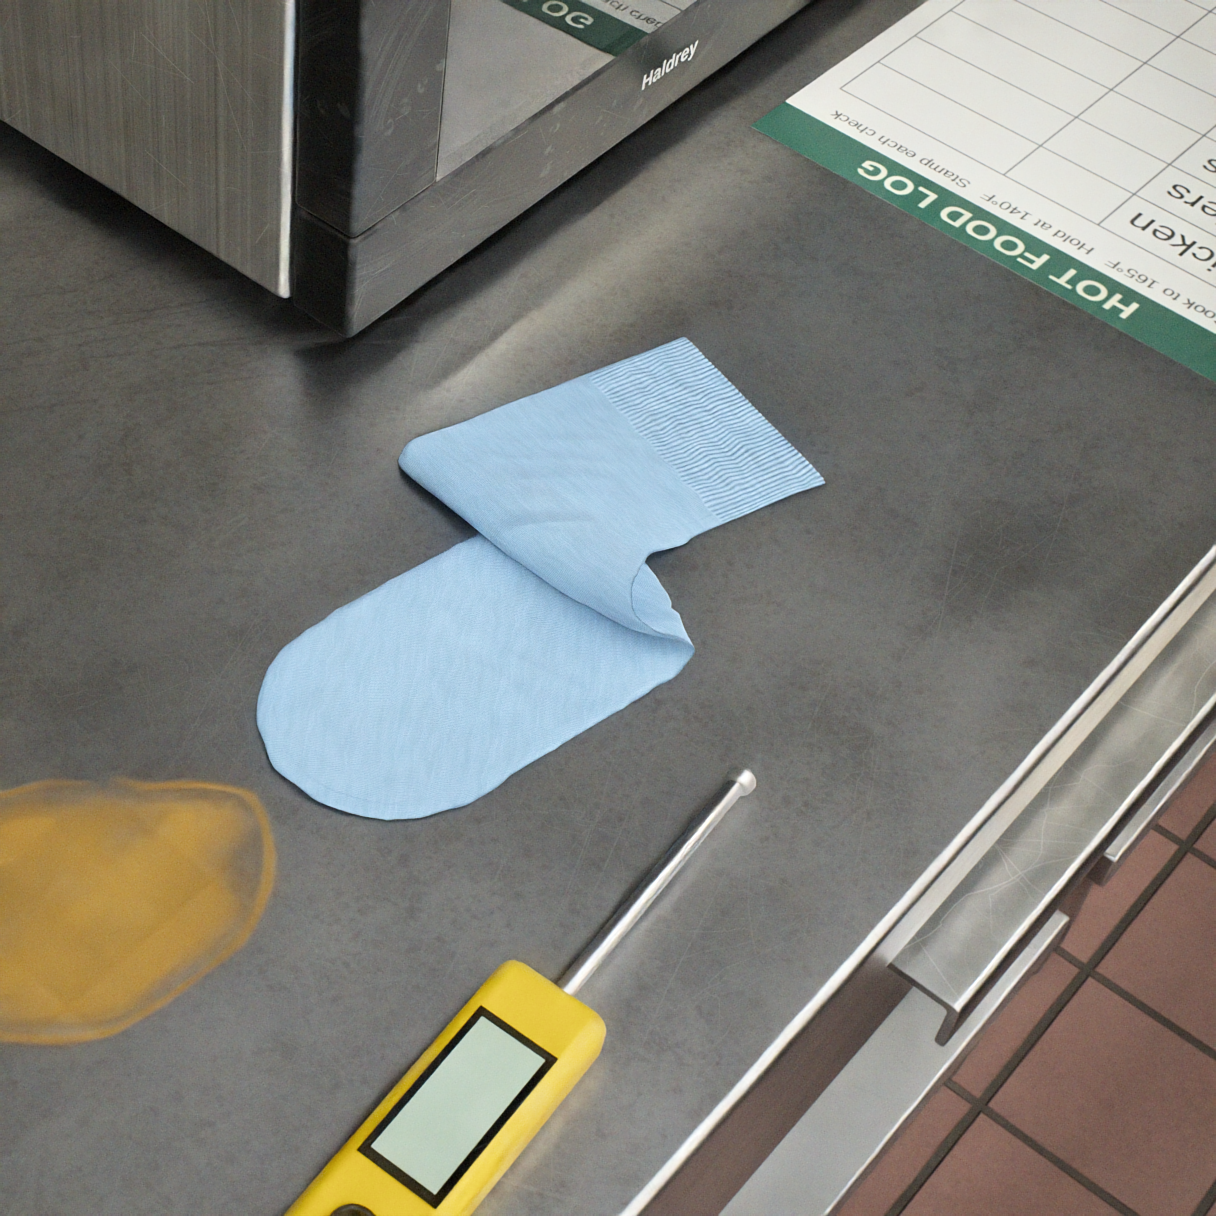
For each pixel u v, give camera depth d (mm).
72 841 661
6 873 653
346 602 727
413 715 692
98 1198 585
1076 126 904
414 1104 583
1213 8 962
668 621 709
